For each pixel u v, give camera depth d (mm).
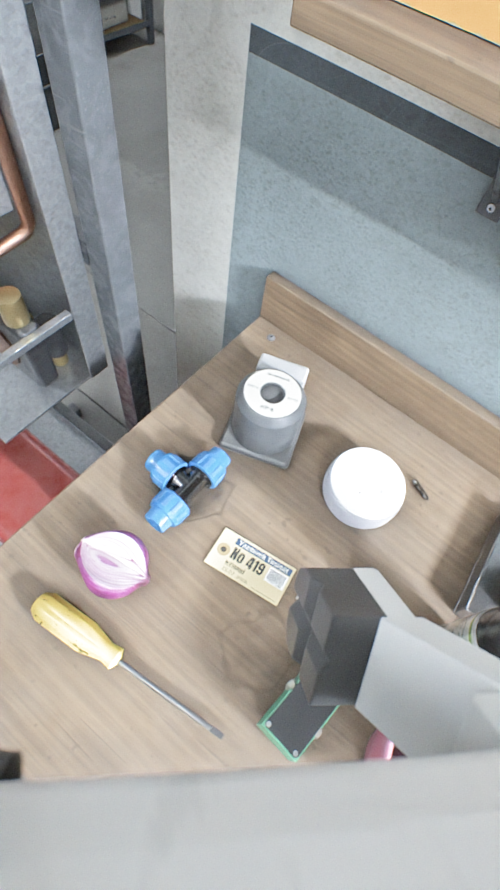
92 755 448
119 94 2598
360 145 485
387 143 467
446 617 554
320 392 687
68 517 555
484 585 574
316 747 474
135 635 504
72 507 562
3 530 1047
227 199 648
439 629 74
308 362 710
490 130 405
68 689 472
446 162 445
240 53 497
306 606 85
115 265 604
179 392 657
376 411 683
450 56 217
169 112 608
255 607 533
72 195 2145
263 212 624
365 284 600
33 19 2264
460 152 432
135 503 574
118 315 673
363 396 693
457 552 594
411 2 236
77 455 1219
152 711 472
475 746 57
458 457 663
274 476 614
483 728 56
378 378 671
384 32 226
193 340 954
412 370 623
